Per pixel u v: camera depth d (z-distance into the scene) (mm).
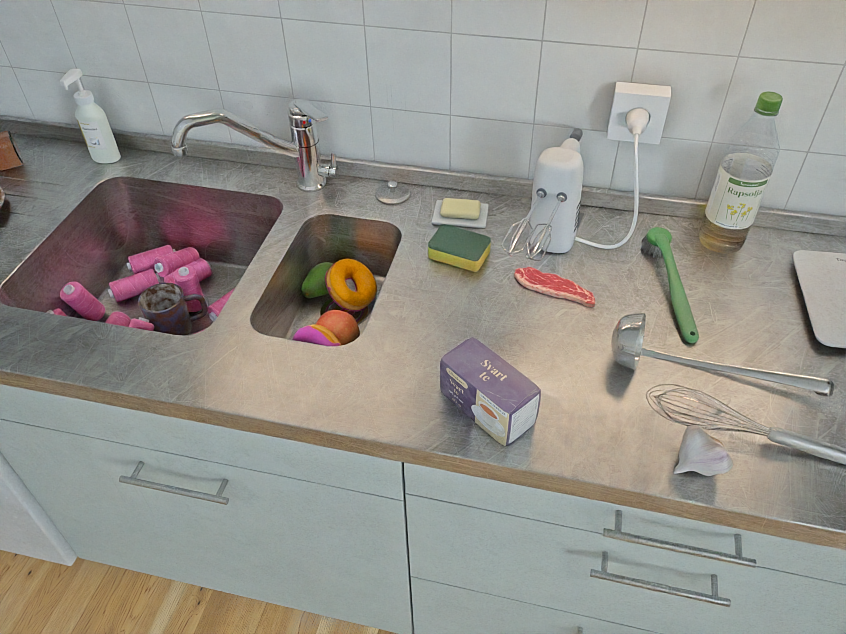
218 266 1554
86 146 1544
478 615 1403
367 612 1523
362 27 1239
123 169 1481
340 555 1364
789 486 938
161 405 1067
